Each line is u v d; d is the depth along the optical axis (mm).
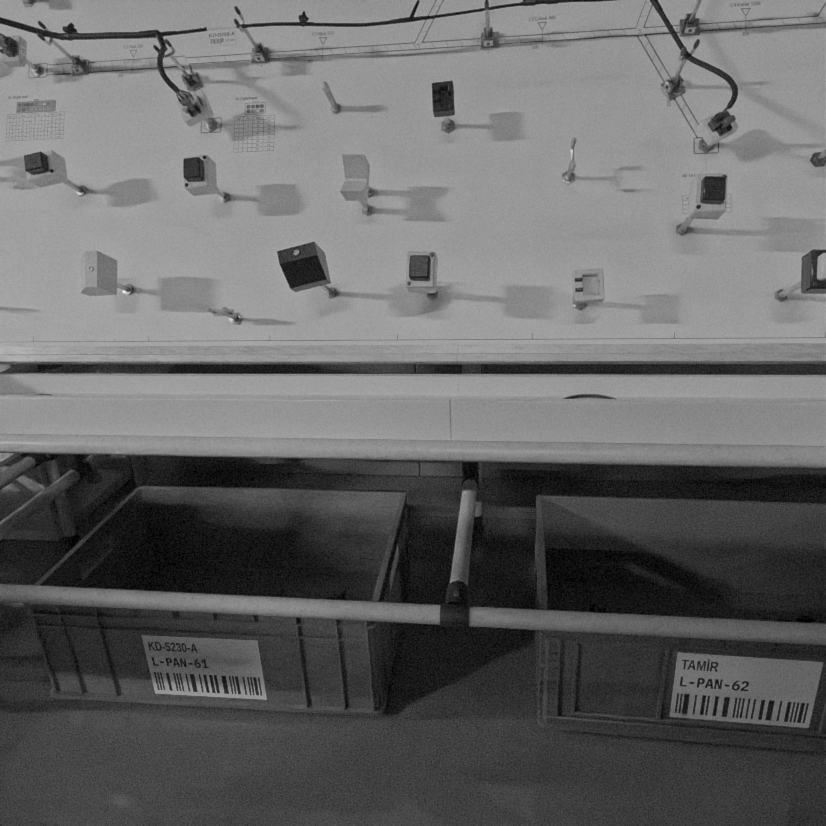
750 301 933
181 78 1072
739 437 821
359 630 1048
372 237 1012
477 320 983
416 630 1312
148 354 1033
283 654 1083
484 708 1122
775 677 973
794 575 1329
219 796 987
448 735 1073
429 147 1010
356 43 1036
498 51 1005
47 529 1670
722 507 1298
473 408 852
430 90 1015
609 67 981
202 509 1455
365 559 1456
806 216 930
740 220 942
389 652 1207
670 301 947
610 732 1047
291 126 1042
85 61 1093
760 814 927
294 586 1437
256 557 1486
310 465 1964
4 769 1047
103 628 1100
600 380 964
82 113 1092
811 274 793
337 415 880
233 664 1102
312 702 1114
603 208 969
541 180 983
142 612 1084
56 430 946
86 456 1987
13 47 1040
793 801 943
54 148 1095
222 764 1039
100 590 1036
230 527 1465
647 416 826
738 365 1697
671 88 950
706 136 902
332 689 1099
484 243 989
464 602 979
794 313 924
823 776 978
